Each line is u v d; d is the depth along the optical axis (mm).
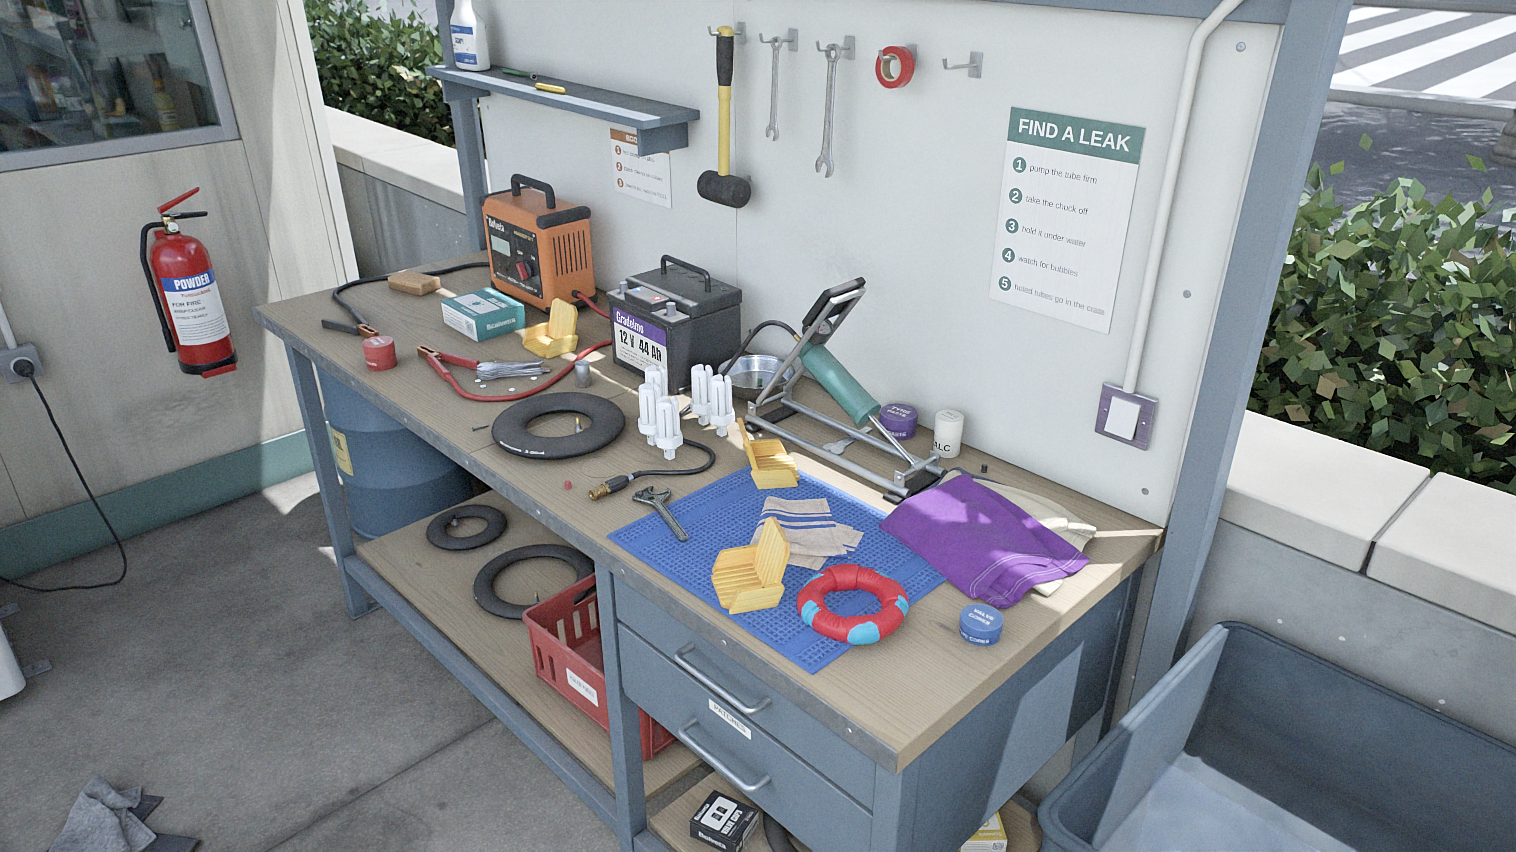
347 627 2731
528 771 2289
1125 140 1391
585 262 2290
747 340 1812
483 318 2167
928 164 1641
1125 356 1501
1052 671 1488
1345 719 1430
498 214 2297
